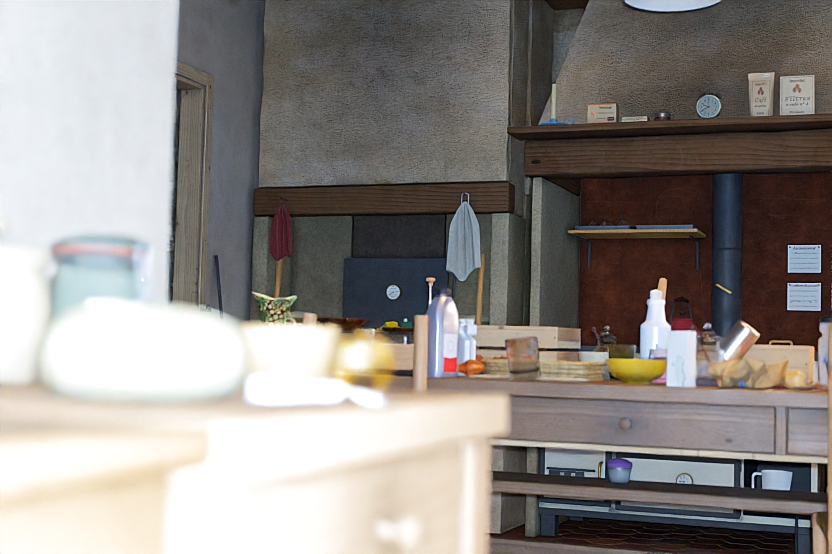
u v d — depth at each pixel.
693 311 5.813
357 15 5.777
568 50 6.156
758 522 4.996
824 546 2.987
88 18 1.408
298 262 6.108
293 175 5.847
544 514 5.355
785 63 5.135
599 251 6.004
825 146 4.917
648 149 5.185
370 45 5.740
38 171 1.326
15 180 1.290
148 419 0.690
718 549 5.112
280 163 5.877
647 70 5.364
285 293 6.040
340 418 0.794
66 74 1.371
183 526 0.696
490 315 5.418
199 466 0.673
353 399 0.976
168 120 1.567
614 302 5.959
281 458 0.716
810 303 5.613
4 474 0.474
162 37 1.554
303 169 5.828
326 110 5.801
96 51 1.424
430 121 5.598
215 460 0.670
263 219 5.879
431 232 5.852
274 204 5.852
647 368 2.995
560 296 5.686
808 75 4.884
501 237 5.424
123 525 0.575
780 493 3.459
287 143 5.864
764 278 5.701
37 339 1.078
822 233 5.618
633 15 5.495
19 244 1.298
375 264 5.922
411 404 0.921
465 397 1.071
